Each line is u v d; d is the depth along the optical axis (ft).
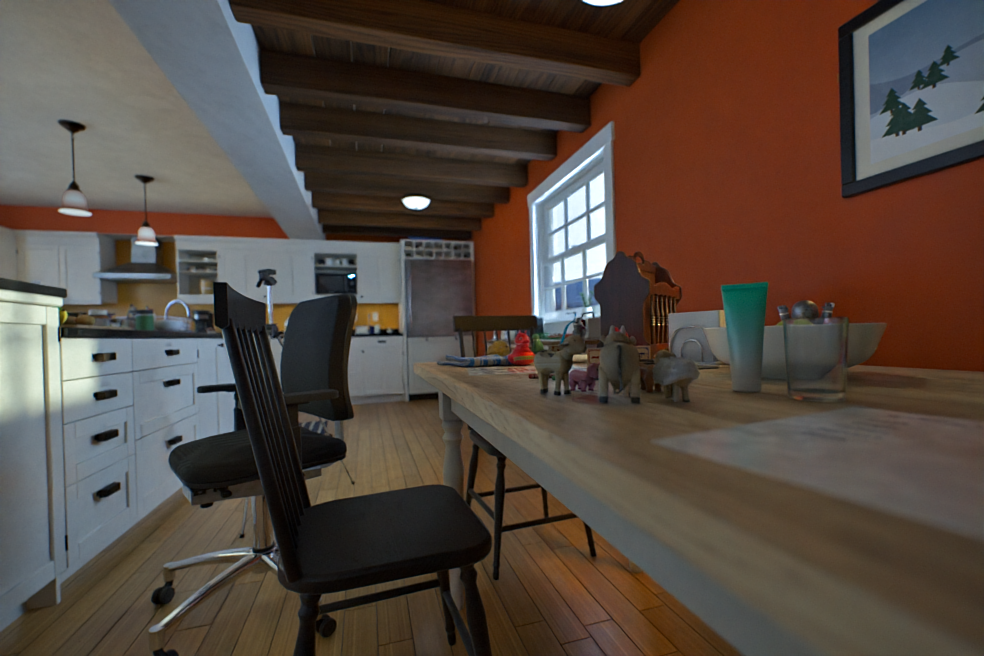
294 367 5.074
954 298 3.753
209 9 5.626
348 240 20.348
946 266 3.799
